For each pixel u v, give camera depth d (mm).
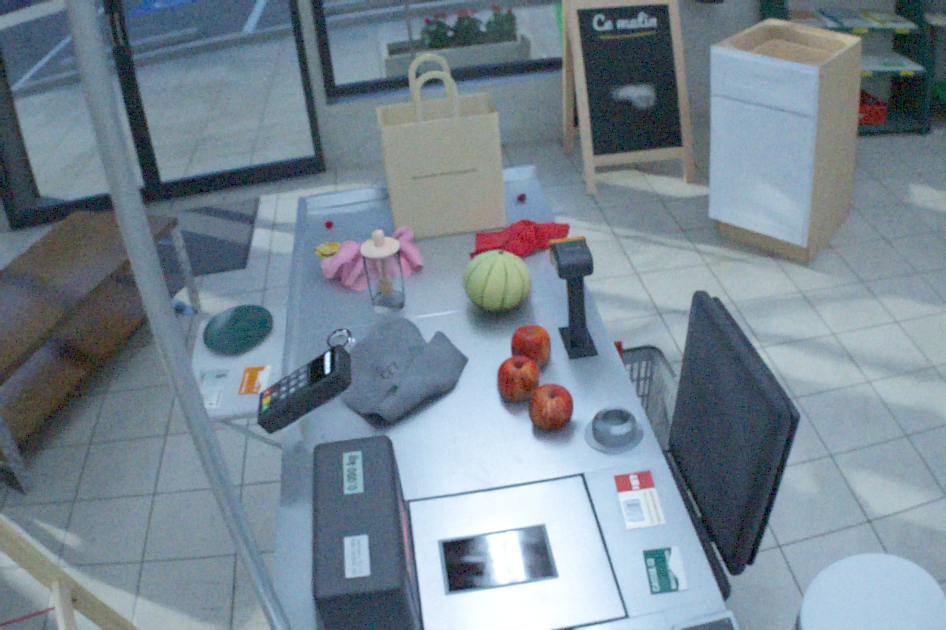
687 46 4497
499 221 2071
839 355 2883
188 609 2240
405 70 4831
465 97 2041
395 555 1073
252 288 3685
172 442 2867
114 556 2423
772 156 3197
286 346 1694
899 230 3570
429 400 1568
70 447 2881
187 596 2281
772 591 2089
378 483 1187
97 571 2371
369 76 6027
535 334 1608
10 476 2716
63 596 1634
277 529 1302
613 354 1625
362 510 1145
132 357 3332
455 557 1250
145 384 3168
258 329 1772
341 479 1200
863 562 1422
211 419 1560
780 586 2098
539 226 1970
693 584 1151
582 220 3893
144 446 2860
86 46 621
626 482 1340
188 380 808
